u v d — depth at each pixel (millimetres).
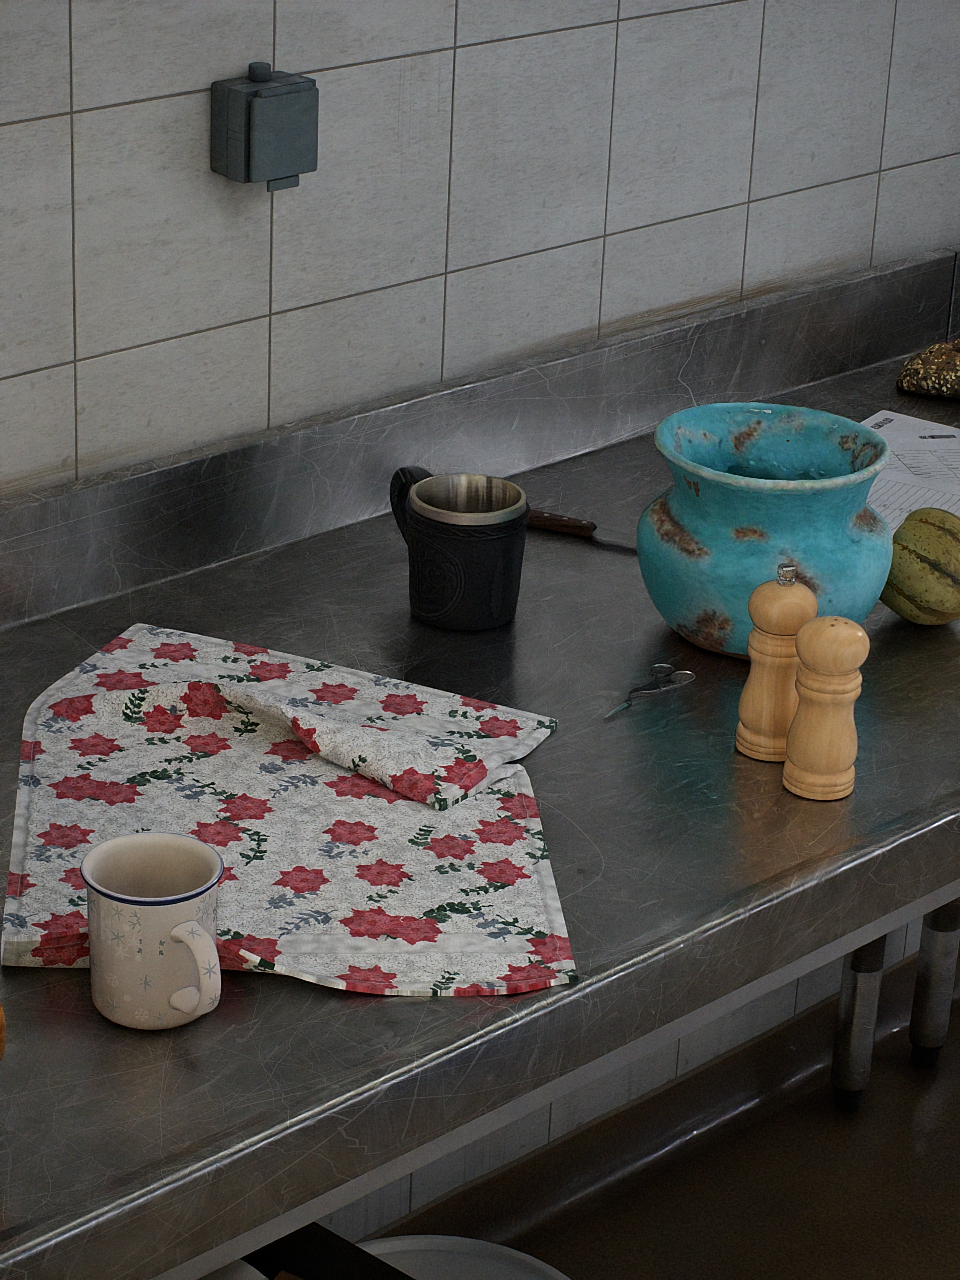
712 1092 3247
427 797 2006
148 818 1976
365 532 2475
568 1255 3039
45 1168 1602
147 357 2323
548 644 2278
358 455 2469
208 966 1688
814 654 2007
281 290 2399
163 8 2217
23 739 2077
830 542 2213
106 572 2314
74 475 2310
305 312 2426
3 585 2245
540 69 2524
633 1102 3149
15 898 1868
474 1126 1825
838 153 2853
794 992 3305
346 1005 1773
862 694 2217
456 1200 2979
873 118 2874
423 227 2489
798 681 2033
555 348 2659
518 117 2525
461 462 2562
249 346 2396
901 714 2187
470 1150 2976
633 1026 1840
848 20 2796
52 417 2275
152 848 1761
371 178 2428
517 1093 1778
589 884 1925
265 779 2036
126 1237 1572
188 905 1701
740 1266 3033
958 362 2853
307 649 2250
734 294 2813
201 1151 1611
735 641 2232
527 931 1857
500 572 2274
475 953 1828
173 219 2294
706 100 2691
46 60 2157
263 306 2391
